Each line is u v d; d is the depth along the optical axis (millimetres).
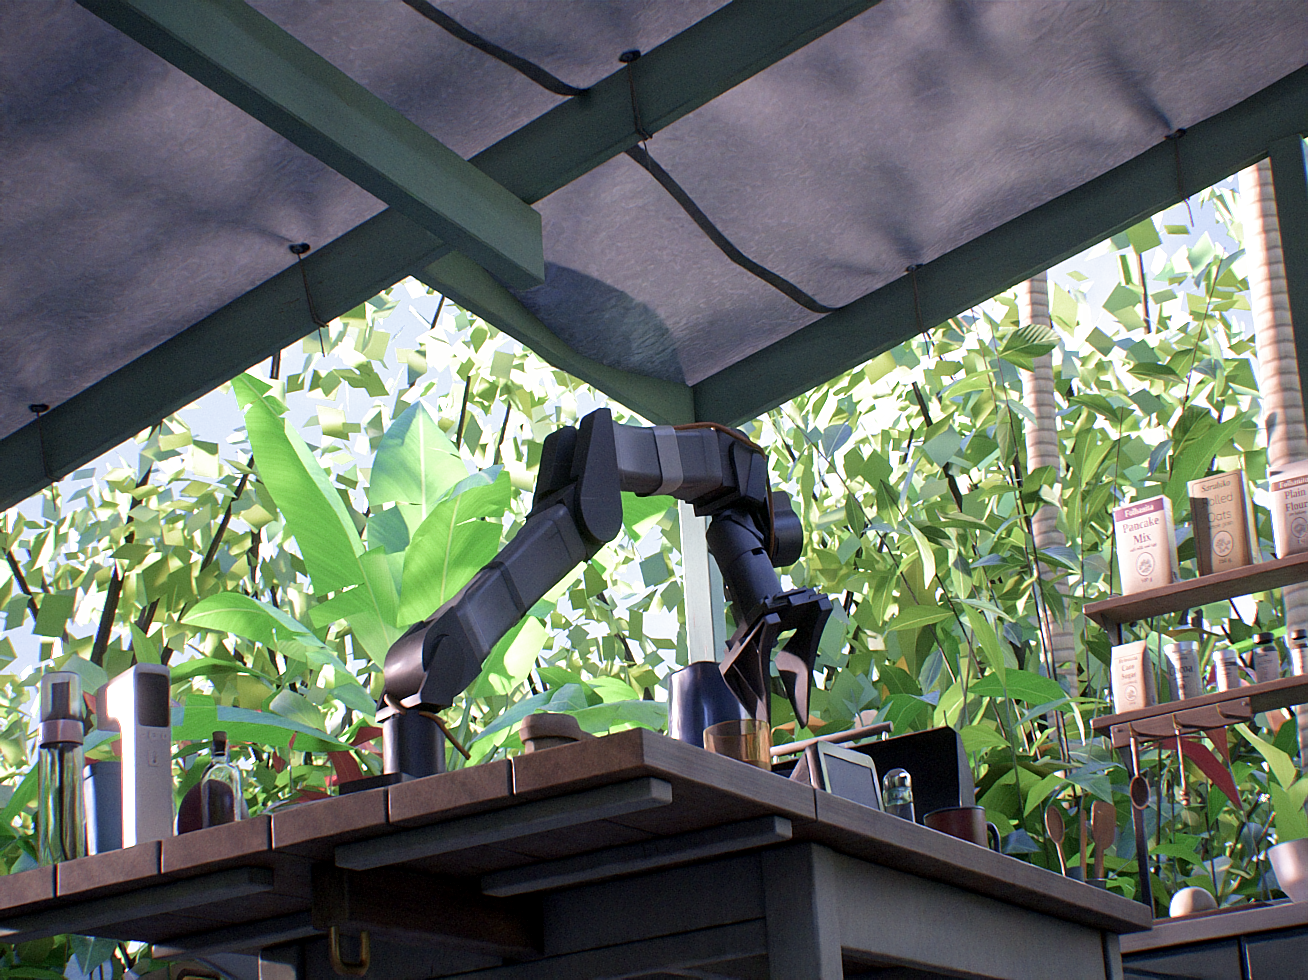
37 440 5648
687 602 6319
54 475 5616
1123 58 5275
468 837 1934
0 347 5202
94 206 4727
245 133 4650
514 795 1889
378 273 5185
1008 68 5172
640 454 2440
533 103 4903
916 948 2443
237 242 5130
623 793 1862
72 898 2124
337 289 5239
